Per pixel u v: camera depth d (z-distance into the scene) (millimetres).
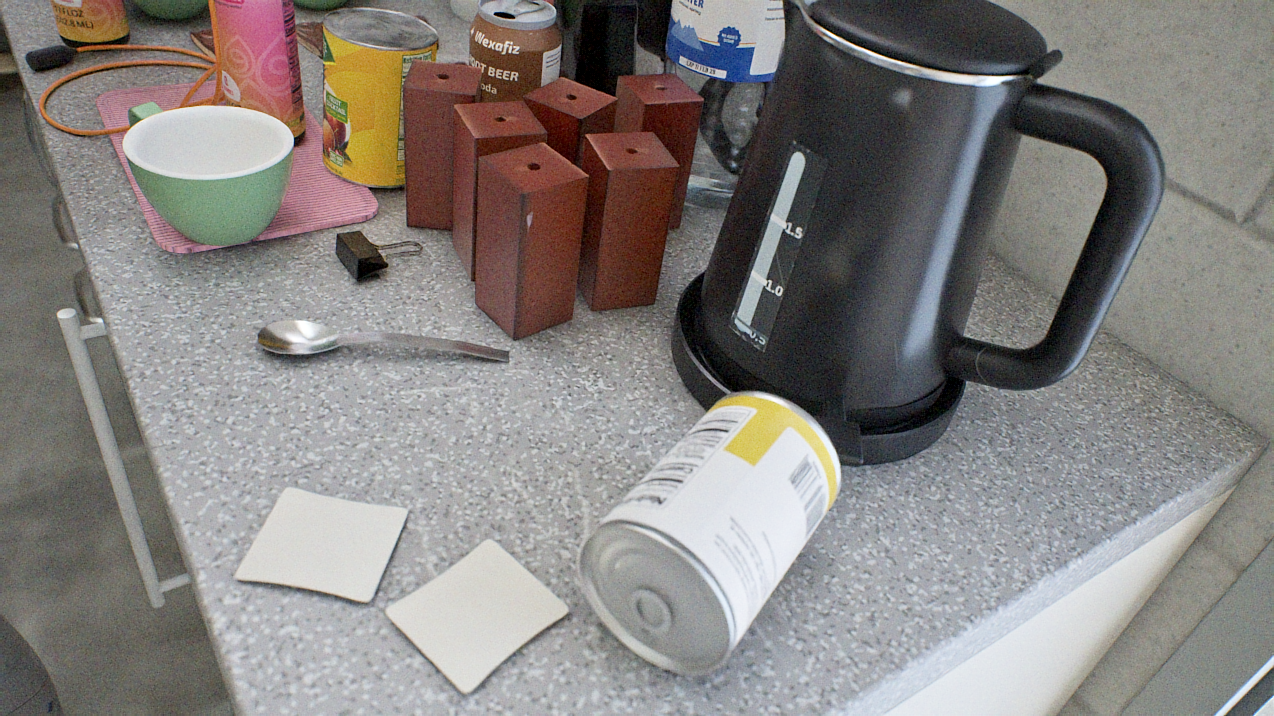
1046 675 637
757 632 417
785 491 394
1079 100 415
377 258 579
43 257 1994
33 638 1323
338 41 601
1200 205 589
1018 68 409
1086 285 443
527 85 650
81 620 1355
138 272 552
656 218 557
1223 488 589
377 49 599
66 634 1335
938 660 435
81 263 1997
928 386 509
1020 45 418
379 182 655
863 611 434
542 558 431
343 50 602
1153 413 590
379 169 649
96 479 1557
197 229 551
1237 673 636
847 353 478
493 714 368
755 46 626
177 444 453
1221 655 643
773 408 423
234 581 398
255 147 600
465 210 576
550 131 586
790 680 400
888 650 419
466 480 462
